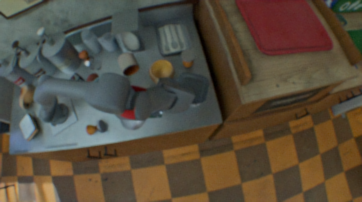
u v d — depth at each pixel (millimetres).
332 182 1376
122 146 915
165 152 1603
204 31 900
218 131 1074
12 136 778
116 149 991
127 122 737
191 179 1519
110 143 768
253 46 613
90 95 337
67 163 1598
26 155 835
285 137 1578
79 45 927
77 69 877
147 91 448
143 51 877
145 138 794
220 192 1468
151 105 431
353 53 551
